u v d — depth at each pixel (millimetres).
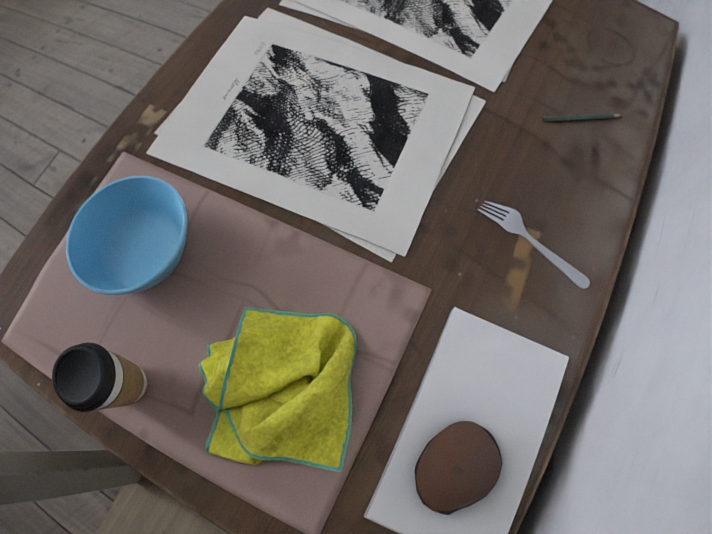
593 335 515
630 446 375
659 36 679
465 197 576
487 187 581
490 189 580
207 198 579
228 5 700
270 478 468
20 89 1448
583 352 509
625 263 600
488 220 565
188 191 583
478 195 577
